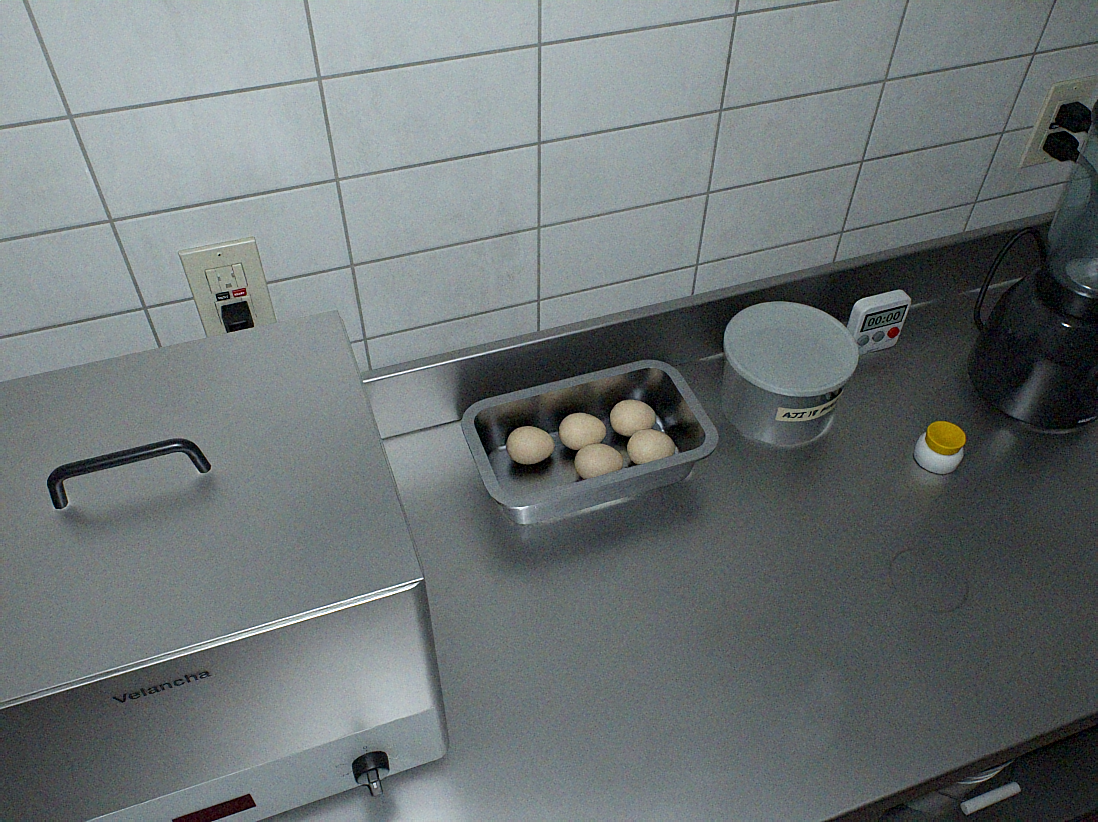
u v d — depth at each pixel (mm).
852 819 842
